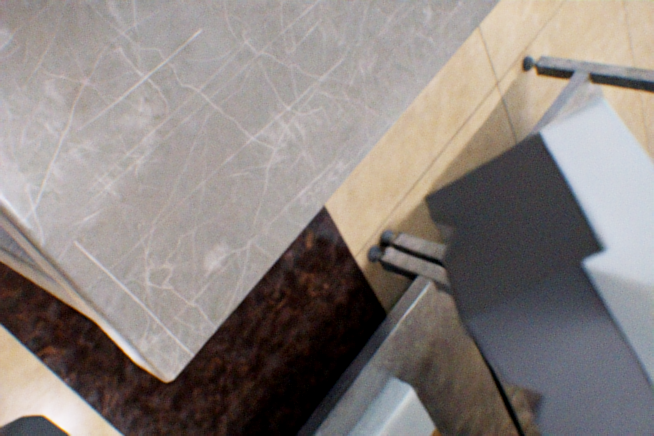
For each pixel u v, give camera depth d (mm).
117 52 398
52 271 425
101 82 396
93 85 393
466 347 1969
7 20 357
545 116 2008
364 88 528
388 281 2018
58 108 384
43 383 1402
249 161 475
